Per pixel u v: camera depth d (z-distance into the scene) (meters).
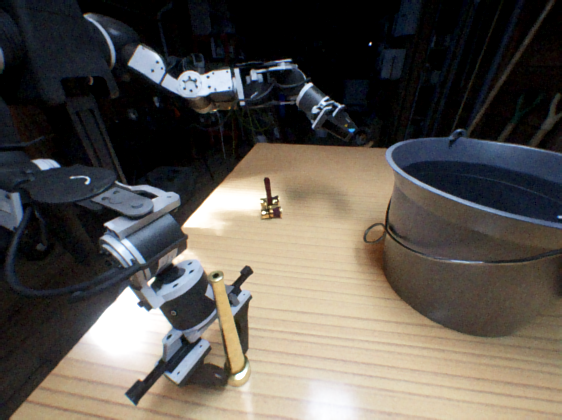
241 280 0.318
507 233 0.246
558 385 0.300
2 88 0.383
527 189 0.412
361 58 5.565
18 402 0.924
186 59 1.841
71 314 1.247
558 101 1.149
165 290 0.229
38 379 0.991
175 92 0.504
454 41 1.835
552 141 1.074
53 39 0.375
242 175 0.868
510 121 1.345
